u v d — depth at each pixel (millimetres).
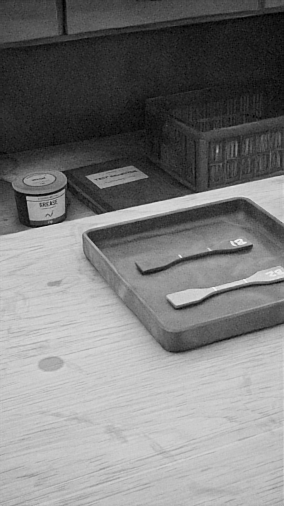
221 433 384
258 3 1868
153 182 2119
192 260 522
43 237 562
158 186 2097
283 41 2661
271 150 2119
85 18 1705
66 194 1979
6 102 2373
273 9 1890
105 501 349
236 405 402
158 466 367
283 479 358
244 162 2098
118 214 590
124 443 380
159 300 482
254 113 2623
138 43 2461
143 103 2551
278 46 2661
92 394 412
